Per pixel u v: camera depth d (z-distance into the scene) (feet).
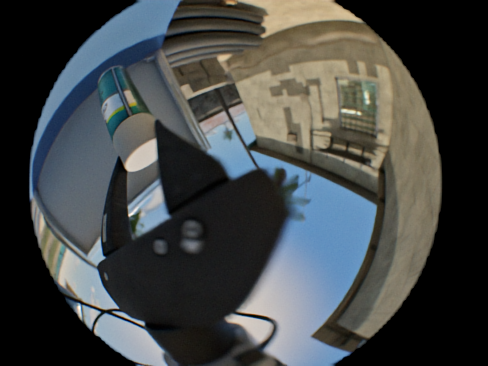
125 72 0.269
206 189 0.180
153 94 1.233
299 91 5.802
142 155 0.349
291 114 7.561
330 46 2.105
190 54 2.193
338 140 5.928
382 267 0.996
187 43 1.571
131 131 0.281
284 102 7.253
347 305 1.285
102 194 1.186
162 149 0.239
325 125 6.072
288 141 9.369
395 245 0.899
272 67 5.661
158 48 0.788
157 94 1.269
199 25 1.210
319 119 6.144
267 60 5.413
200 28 1.332
